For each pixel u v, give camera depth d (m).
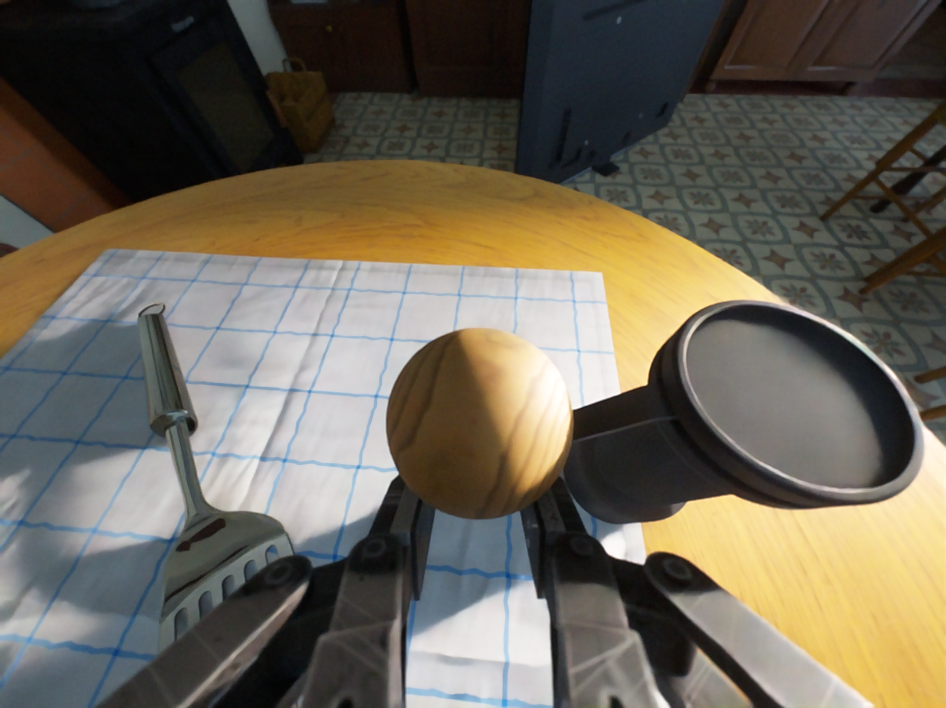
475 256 0.305
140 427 0.222
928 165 1.269
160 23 0.847
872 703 0.149
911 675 0.154
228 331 0.263
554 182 1.504
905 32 1.745
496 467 0.068
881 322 1.144
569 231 0.321
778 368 0.085
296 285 0.288
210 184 0.373
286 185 0.369
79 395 0.236
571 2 0.955
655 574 0.066
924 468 0.201
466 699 0.151
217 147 1.012
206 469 0.207
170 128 0.909
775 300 0.272
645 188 1.573
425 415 0.070
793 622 0.164
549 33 0.981
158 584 0.176
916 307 1.176
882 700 0.149
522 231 0.322
